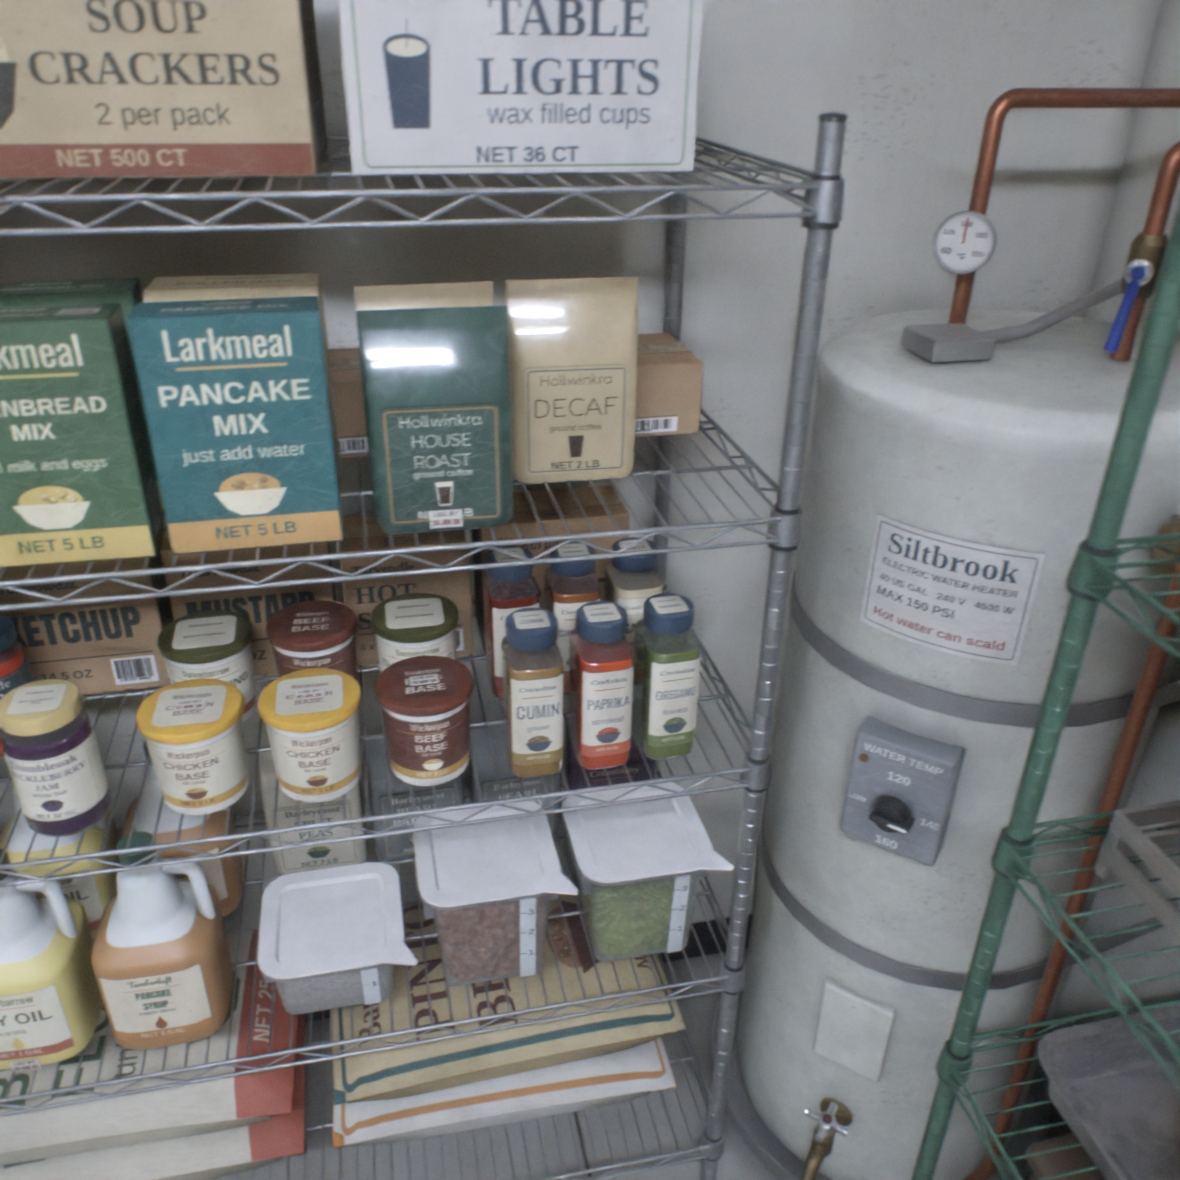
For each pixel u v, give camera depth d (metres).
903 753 1.307
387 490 1.068
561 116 0.996
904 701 1.317
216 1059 1.545
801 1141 1.783
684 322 1.557
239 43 0.911
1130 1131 1.160
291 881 1.507
